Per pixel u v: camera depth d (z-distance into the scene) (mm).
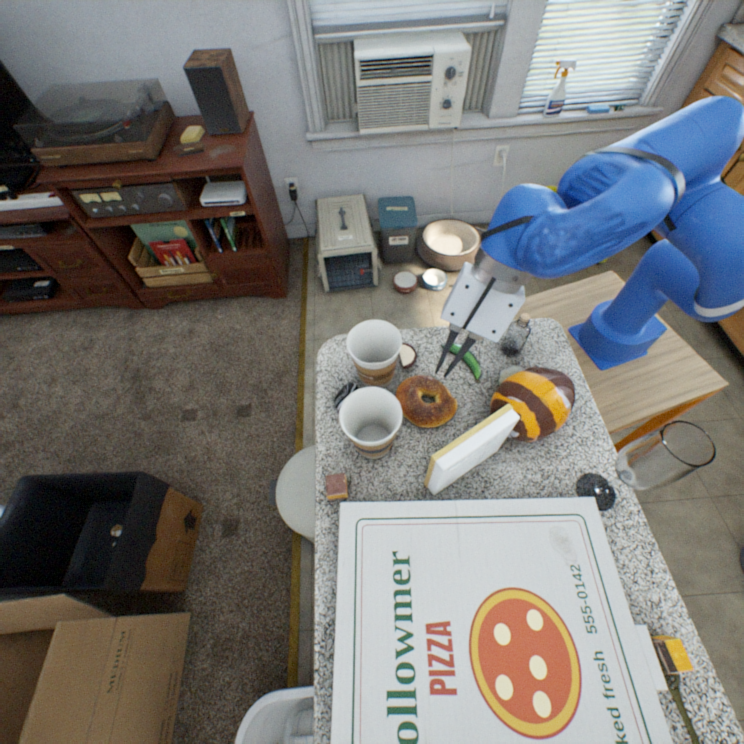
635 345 784
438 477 509
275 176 1995
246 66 1580
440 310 1970
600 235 388
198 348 1899
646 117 1870
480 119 1821
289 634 1236
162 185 1505
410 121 1713
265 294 2019
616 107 1803
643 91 1799
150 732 1019
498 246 449
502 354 724
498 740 403
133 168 1418
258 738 972
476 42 1632
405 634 455
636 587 510
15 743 1053
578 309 931
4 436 1669
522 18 1511
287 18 1463
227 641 1239
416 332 760
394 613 468
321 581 528
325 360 731
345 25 1505
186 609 1289
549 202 408
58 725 749
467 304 514
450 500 582
